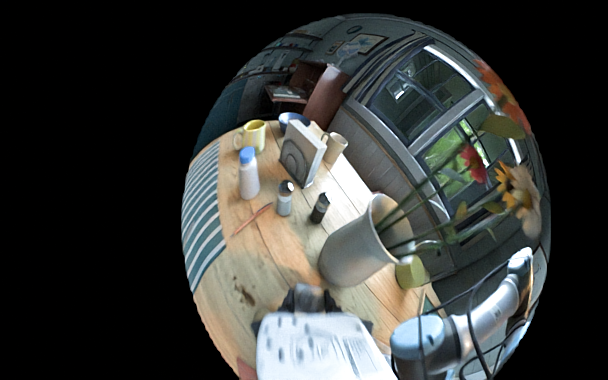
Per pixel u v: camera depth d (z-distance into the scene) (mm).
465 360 203
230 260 100
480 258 765
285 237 214
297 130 200
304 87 724
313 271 228
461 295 142
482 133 429
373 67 452
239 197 149
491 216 511
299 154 239
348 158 1103
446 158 54
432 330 98
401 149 842
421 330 111
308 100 592
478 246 754
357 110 845
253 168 139
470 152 95
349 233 155
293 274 195
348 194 417
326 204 232
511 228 440
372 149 943
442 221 893
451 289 865
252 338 65
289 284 180
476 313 82
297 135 209
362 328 80
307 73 581
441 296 908
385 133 843
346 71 638
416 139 777
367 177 1089
